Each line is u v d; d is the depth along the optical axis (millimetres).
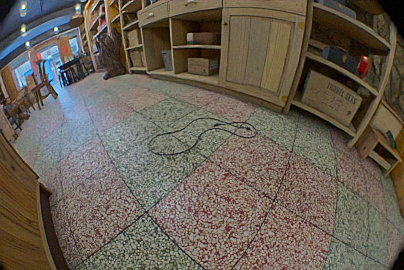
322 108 608
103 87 1429
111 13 1297
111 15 1326
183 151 533
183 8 640
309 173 428
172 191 408
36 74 2032
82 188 386
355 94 377
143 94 1038
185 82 1183
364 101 451
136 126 681
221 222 331
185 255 264
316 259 187
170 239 295
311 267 174
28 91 1992
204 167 479
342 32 309
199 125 672
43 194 288
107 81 1687
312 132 638
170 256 260
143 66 1619
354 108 419
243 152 530
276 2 335
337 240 200
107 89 1315
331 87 493
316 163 462
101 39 1467
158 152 536
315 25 457
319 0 242
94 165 476
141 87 1197
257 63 649
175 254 265
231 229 314
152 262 243
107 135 631
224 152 532
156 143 577
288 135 613
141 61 1548
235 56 705
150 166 482
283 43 477
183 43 1024
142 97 988
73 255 195
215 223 330
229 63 767
